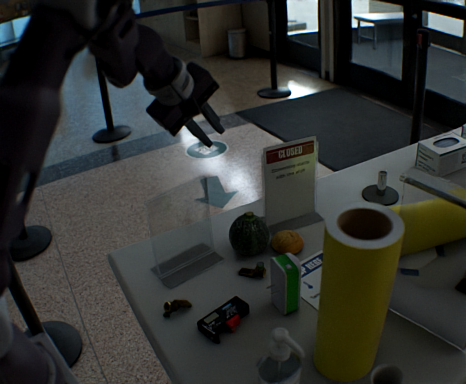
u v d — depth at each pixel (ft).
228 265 3.366
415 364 2.412
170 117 2.238
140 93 14.925
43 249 7.628
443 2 9.520
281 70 16.156
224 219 3.886
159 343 2.742
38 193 9.493
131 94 14.930
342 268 1.967
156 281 3.255
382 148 10.208
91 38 1.148
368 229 2.165
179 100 2.058
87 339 5.846
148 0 22.286
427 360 2.422
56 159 10.945
